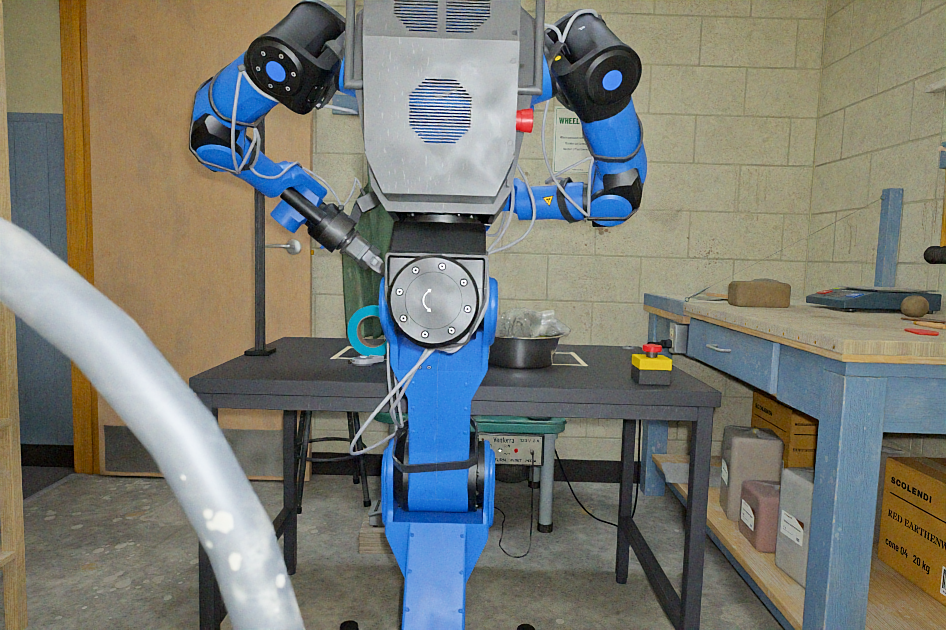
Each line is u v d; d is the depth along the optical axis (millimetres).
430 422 1070
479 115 827
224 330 2672
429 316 785
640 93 2696
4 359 1562
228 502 202
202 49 2564
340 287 2779
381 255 2735
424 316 785
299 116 2587
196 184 2615
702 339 2040
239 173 1165
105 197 2621
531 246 2759
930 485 1589
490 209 918
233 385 1291
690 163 2725
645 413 1308
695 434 1318
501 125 830
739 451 1978
